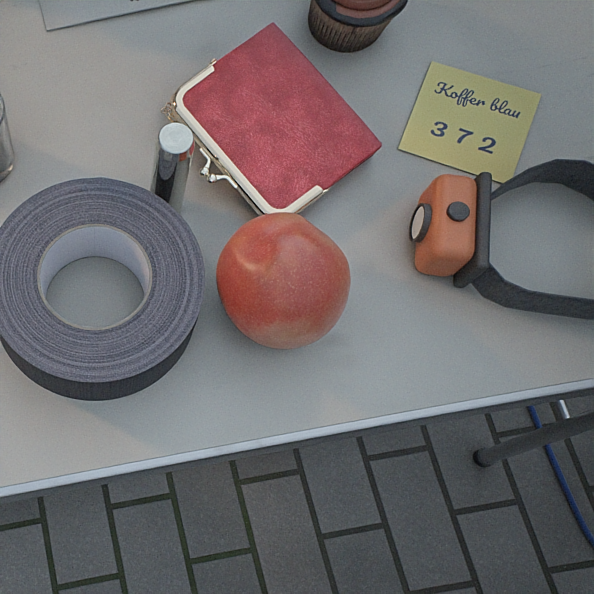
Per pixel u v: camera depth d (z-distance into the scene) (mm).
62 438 479
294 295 430
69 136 543
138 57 562
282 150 513
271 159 511
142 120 546
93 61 561
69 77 558
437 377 488
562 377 487
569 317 499
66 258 504
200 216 523
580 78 550
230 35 566
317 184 509
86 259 515
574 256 511
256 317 443
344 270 444
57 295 507
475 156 532
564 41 560
